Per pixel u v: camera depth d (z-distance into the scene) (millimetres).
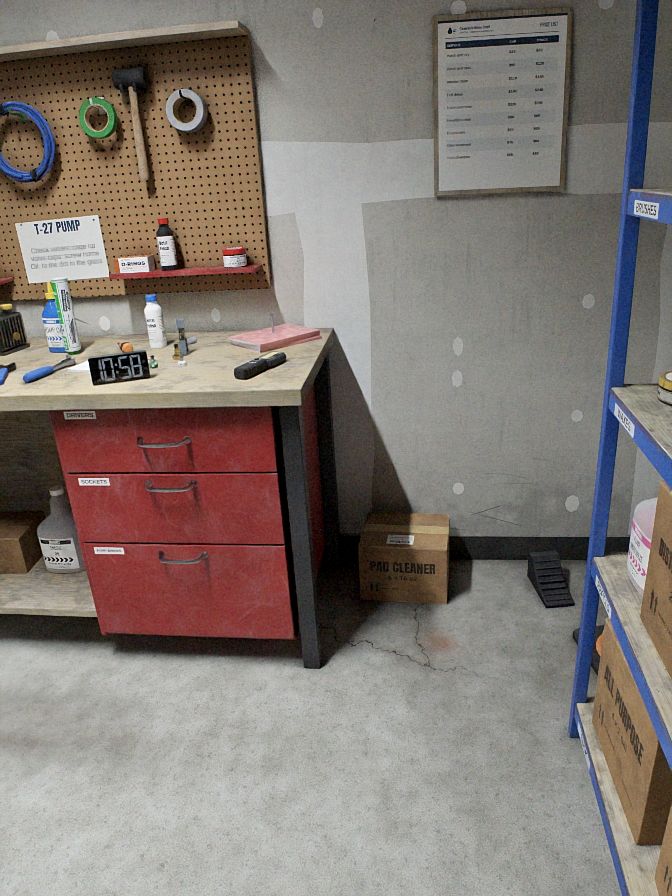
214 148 2046
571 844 1436
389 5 1866
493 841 1457
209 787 1634
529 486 2391
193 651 2122
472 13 1840
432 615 2227
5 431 2491
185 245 2172
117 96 2017
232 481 1787
